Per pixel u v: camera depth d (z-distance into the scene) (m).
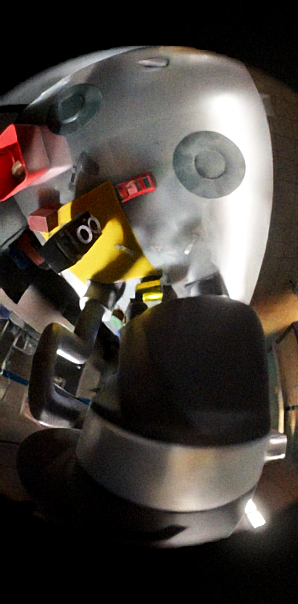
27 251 0.945
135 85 0.074
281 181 0.649
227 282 0.441
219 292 0.074
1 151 0.111
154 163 0.225
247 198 0.242
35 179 0.229
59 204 0.304
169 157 0.211
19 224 0.951
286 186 0.659
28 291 1.148
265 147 0.138
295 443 0.816
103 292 0.506
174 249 0.385
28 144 0.123
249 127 0.116
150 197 0.286
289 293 1.502
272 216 0.905
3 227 0.787
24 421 1.084
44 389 0.209
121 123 0.154
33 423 1.207
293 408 1.351
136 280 0.495
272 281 1.430
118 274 0.483
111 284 0.528
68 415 0.220
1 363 1.097
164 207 0.300
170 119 0.144
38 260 1.029
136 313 0.324
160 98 0.104
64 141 0.172
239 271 0.400
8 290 1.347
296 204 0.729
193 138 0.164
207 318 0.053
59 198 0.290
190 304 0.060
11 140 0.102
